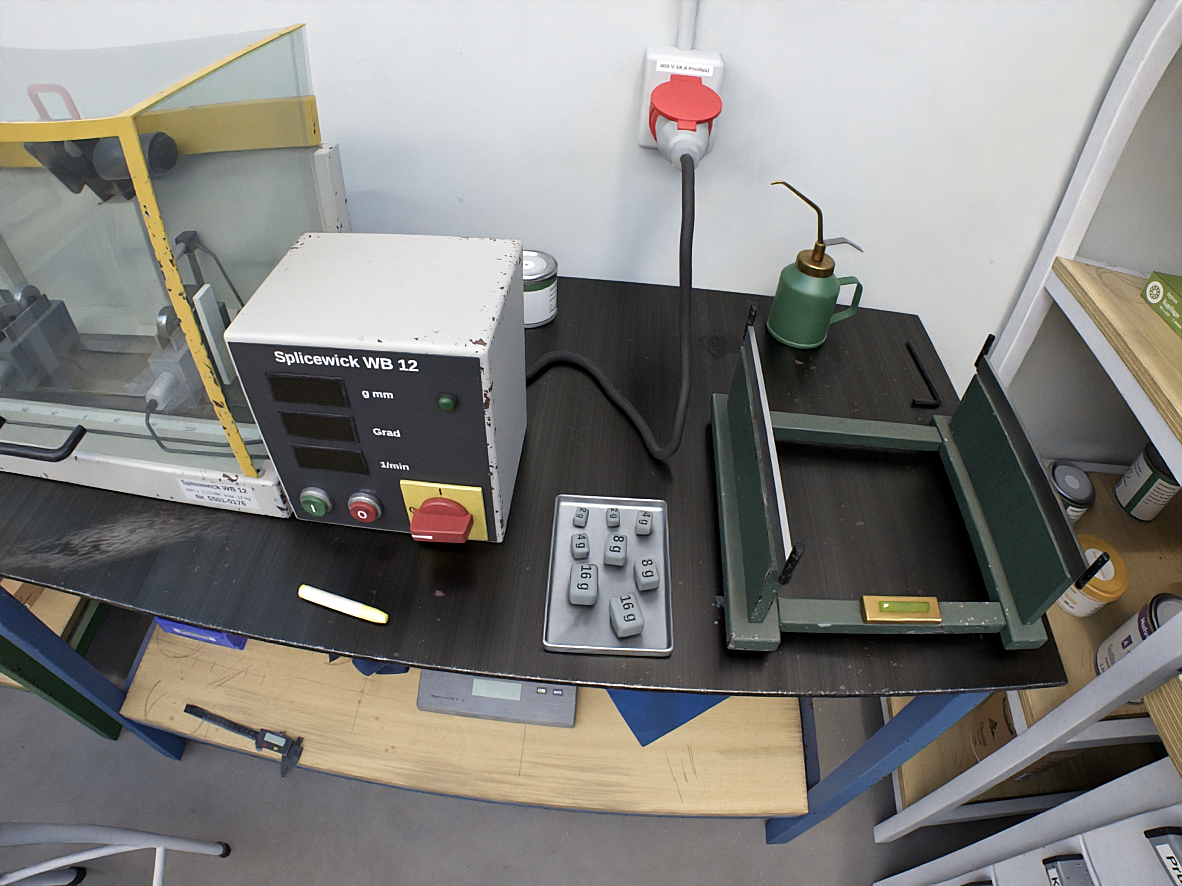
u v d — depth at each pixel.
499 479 0.506
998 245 0.800
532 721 0.952
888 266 0.844
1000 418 0.561
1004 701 0.970
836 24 0.629
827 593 0.538
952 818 0.949
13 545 0.494
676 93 0.590
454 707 0.952
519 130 0.749
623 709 0.997
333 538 0.546
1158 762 0.472
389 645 0.480
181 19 0.631
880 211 0.789
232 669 0.975
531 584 0.530
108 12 0.620
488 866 1.001
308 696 0.963
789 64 0.670
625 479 0.619
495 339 0.436
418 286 0.458
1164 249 0.760
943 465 0.657
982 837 1.038
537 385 0.707
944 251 0.818
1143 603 0.815
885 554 0.570
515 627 0.501
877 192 0.771
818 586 0.543
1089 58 0.603
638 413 0.670
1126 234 0.755
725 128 0.733
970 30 0.608
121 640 1.215
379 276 0.466
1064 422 1.016
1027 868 0.587
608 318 0.805
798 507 0.606
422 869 0.983
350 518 0.543
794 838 1.060
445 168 0.787
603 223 0.834
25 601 0.972
